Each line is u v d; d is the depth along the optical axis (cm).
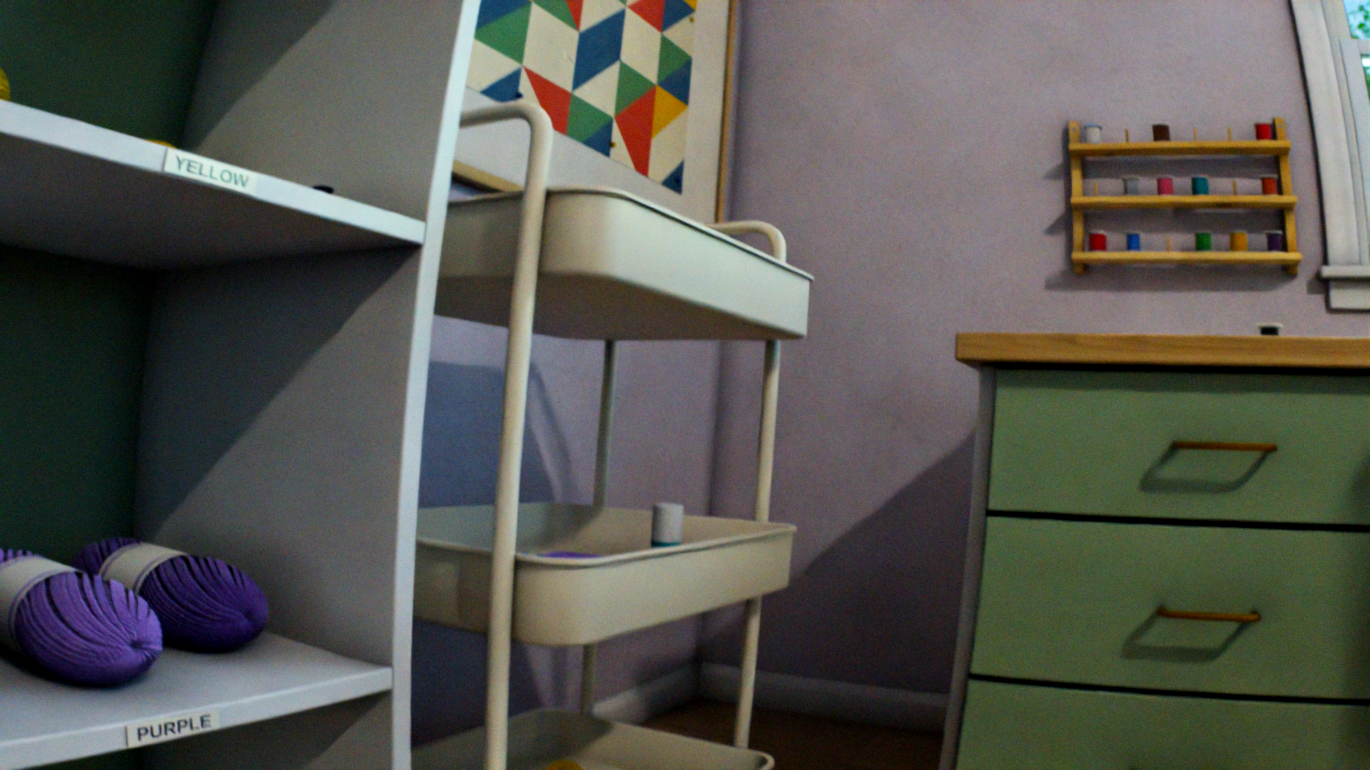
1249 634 80.9
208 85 74.7
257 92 70.9
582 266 63.6
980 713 92.2
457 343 115.5
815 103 179.7
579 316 86.7
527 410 128.9
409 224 58.4
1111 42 153.9
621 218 65.2
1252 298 140.1
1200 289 144.4
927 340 165.4
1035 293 157.4
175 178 42.8
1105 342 89.0
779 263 87.9
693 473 174.3
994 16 164.5
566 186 63.8
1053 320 155.5
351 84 65.3
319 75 67.3
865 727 158.1
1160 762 82.8
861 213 173.3
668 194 159.3
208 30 76.3
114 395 71.3
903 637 161.2
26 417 63.8
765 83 185.1
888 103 172.8
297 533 62.6
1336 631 76.8
